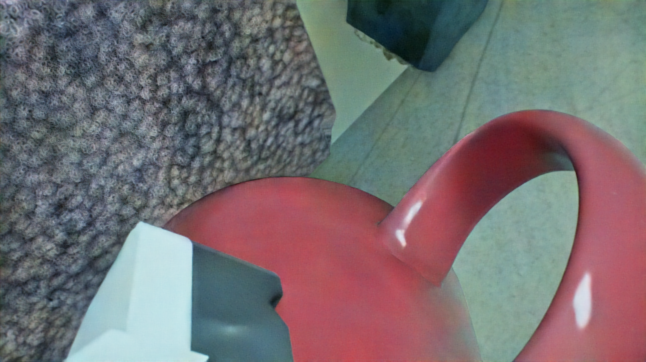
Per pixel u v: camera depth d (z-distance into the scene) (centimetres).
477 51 46.8
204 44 21.3
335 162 45.9
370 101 35.9
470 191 13.1
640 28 43.8
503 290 38.4
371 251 12.3
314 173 46.0
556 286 37.6
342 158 45.9
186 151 22.8
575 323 6.9
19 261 20.8
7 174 18.9
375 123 46.5
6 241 20.1
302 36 24.9
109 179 21.2
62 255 21.7
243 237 12.1
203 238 12.6
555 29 45.7
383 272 11.8
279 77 24.8
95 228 21.9
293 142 27.5
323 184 14.6
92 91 19.3
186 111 21.9
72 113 19.2
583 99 42.6
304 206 13.4
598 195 7.8
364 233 12.9
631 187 8.0
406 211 13.0
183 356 5.2
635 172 8.4
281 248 11.6
